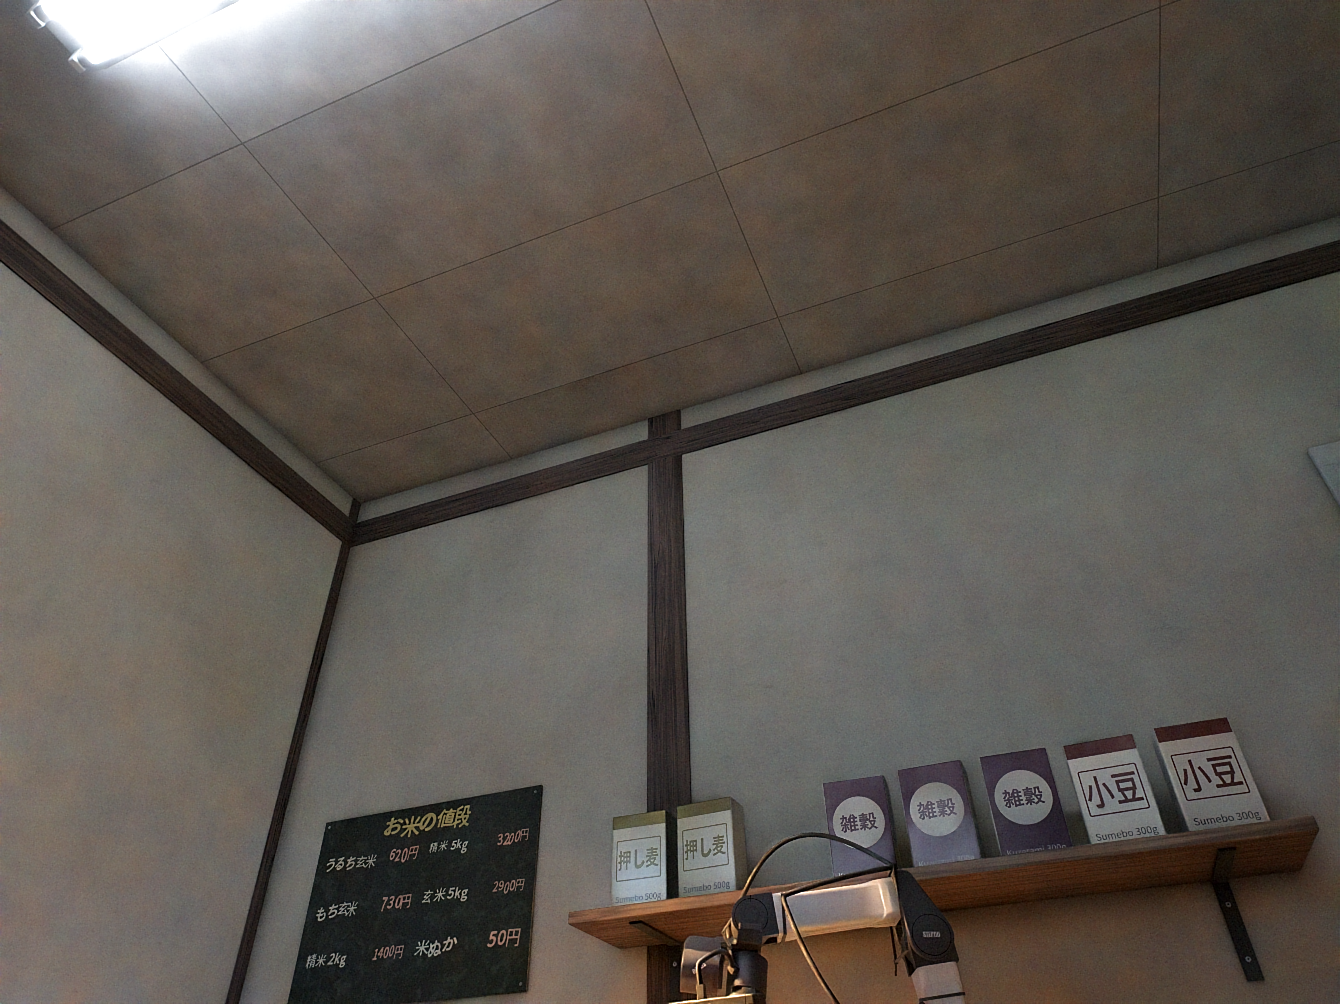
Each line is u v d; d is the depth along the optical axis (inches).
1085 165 79.97
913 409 90.64
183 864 79.85
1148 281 88.60
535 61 71.88
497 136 76.81
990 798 61.68
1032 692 70.41
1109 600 72.21
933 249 86.69
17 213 80.45
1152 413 80.23
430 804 85.34
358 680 98.42
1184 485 75.30
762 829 72.34
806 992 64.49
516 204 82.00
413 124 75.83
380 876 82.94
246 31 69.66
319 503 108.30
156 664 82.30
